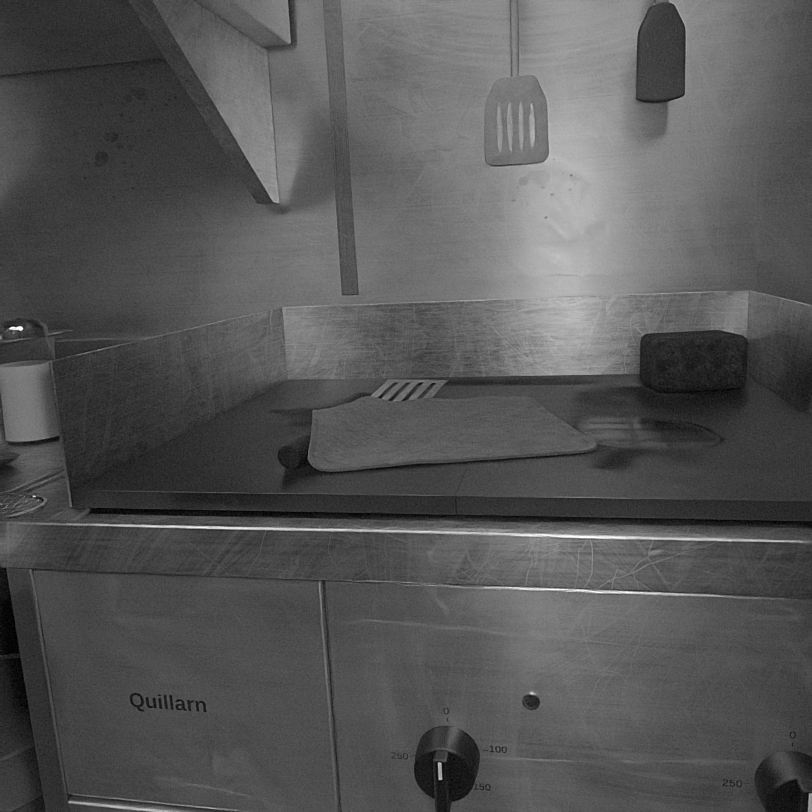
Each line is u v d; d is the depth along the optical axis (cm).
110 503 57.8
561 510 51.2
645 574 42.9
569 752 46.5
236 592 48.6
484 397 83.9
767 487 50.9
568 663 45.3
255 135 97.7
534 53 96.1
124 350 65.7
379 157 102.3
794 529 48.2
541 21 95.2
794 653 42.6
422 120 100.3
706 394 81.8
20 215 114.0
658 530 49.1
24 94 110.0
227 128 89.8
